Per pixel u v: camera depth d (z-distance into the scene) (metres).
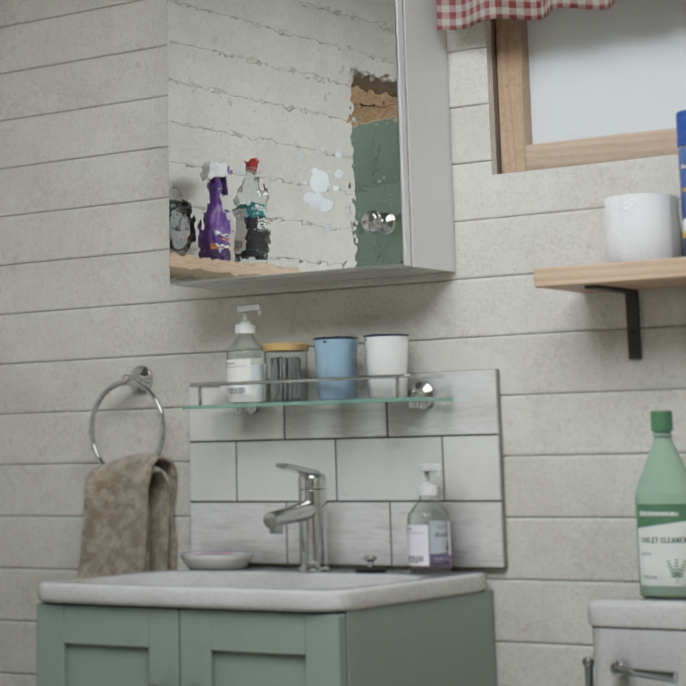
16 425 3.566
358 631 2.645
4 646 3.506
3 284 3.636
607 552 2.862
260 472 3.222
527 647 2.914
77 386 3.496
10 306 3.618
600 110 3.037
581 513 2.895
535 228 3.009
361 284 3.178
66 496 3.474
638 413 2.866
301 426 3.188
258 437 3.234
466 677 2.861
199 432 3.306
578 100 3.062
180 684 2.751
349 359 3.063
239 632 2.702
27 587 3.495
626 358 2.890
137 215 3.473
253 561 3.204
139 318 3.436
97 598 2.840
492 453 2.979
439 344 3.077
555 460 2.932
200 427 3.306
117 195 3.506
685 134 2.769
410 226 2.985
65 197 3.578
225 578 3.103
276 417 3.219
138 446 3.396
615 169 2.945
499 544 2.950
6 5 3.737
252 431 3.243
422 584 2.783
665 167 2.898
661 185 2.897
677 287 2.859
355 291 3.183
